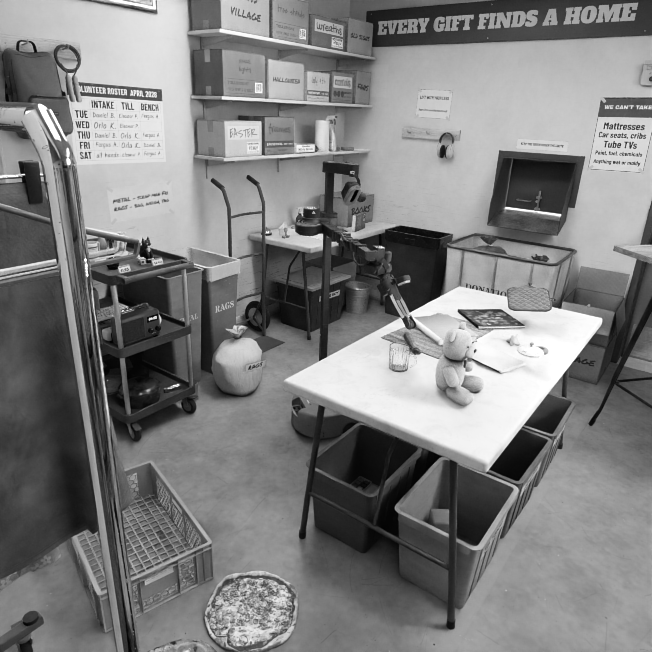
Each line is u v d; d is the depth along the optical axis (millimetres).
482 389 1893
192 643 1748
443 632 1823
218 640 1757
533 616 1894
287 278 4124
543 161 4009
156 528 2223
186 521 2102
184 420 2995
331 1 4223
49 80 2577
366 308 4716
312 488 2181
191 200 3612
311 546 2162
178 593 1925
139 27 3021
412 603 1927
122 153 3127
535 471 2301
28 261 823
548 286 3507
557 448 2868
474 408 1768
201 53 3259
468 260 3781
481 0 3799
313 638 1785
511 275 3626
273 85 3565
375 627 1831
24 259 816
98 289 3222
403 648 1763
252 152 3562
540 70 3696
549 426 2798
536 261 3487
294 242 3899
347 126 4733
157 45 3135
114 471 572
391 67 4338
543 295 2467
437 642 1787
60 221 463
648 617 1907
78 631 1778
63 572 1999
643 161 3480
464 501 2196
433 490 2181
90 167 2995
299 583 1991
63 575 1986
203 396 3251
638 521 2366
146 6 3001
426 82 4199
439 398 1822
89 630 1783
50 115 453
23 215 620
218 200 3802
